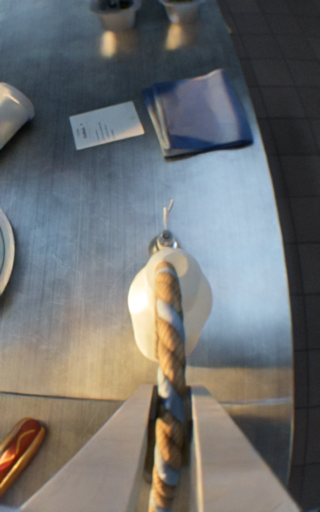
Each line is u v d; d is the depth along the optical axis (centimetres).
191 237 57.2
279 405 43.2
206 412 11.5
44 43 86.1
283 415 42.4
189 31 74.1
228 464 8.0
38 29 89.1
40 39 87.2
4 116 70.6
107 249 61.1
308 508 89.7
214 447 9.1
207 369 48.9
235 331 49.5
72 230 64.4
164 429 13.8
